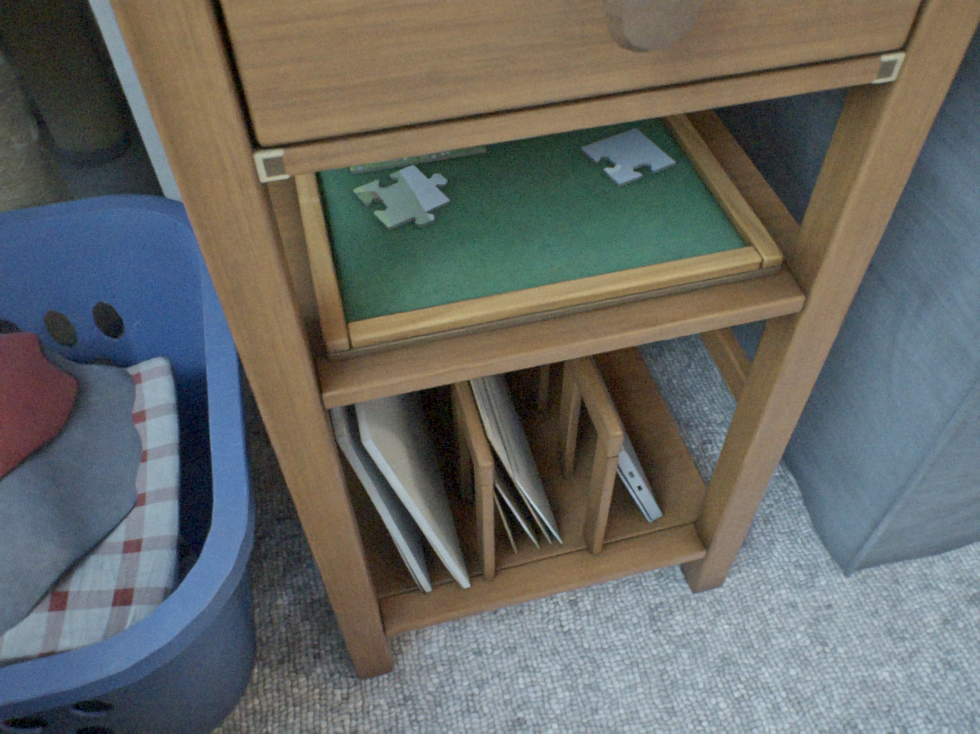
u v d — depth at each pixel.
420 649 0.665
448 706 0.637
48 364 0.586
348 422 0.473
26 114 0.669
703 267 0.422
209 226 0.300
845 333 0.628
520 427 0.694
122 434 0.600
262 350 0.354
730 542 0.630
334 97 0.275
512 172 0.482
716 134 0.515
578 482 0.675
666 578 0.703
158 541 0.554
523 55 0.281
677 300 0.425
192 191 0.288
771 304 0.424
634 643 0.668
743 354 0.555
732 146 0.507
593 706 0.637
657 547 0.638
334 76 0.270
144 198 0.613
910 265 0.546
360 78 0.272
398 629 0.600
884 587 0.697
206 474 0.766
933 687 0.644
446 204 0.463
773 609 0.685
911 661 0.657
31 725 0.626
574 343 0.408
